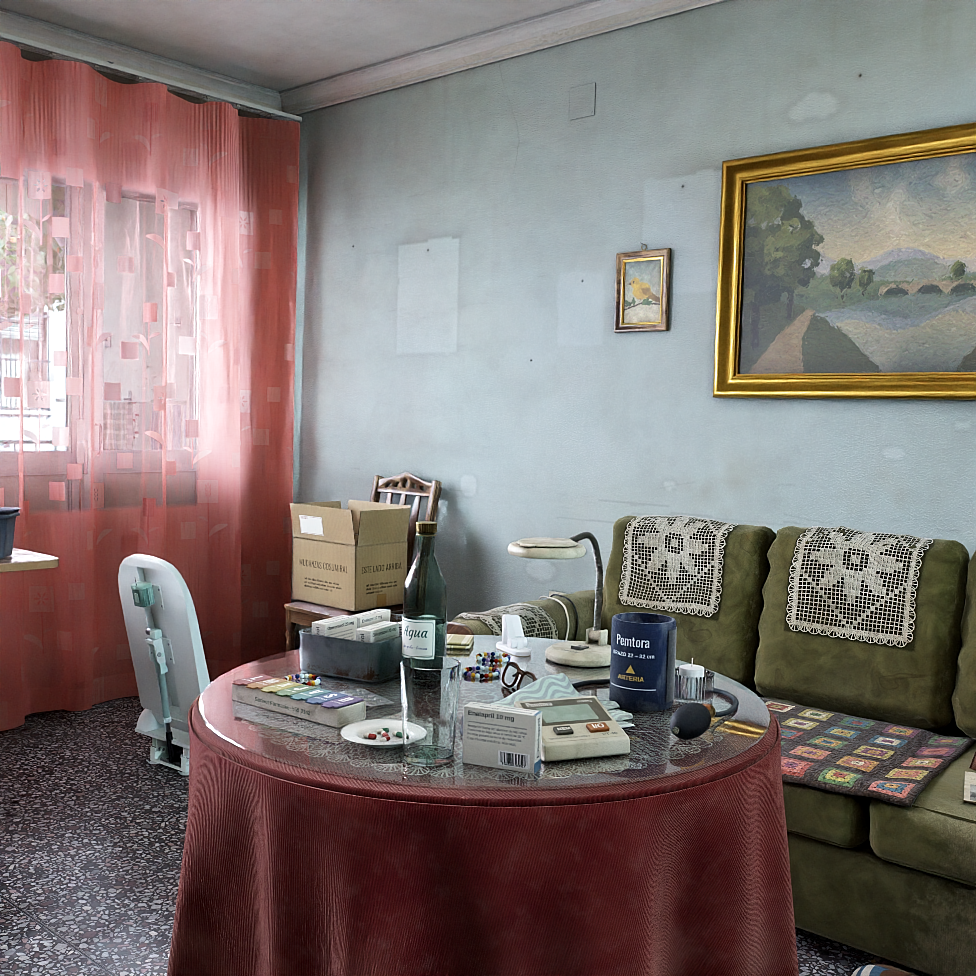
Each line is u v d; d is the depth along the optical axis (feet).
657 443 11.805
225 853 4.692
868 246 10.133
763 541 9.913
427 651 5.664
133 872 9.022
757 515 11.035
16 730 12.869
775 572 9.670
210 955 4.821
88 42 13.425
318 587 13.340
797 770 7.677
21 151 12.724
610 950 4.181
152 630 11.384
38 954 7.636
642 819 4.287
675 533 10.420
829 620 9.245
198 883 4.786
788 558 9.611
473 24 12.670
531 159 12.837
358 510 14.149
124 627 14.086
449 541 13.969
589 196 12.293
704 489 11.436
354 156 14.921
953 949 7.074
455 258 13.718
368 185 14.753
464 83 13.508
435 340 14.007
